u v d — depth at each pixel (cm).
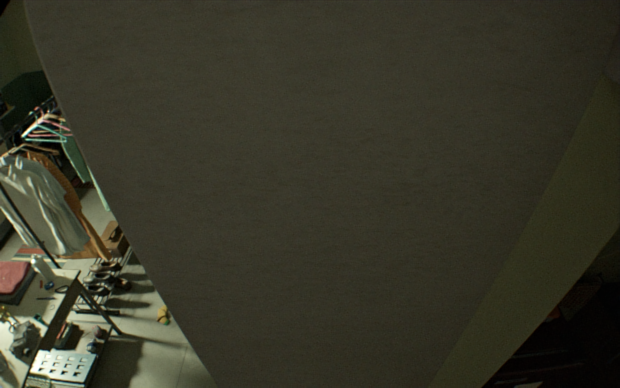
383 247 34.5
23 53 337.7
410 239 33.8
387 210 31.0
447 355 53.7
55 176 182.7
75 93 22.1
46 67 20.6
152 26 19.6
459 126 25.3
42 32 19.0
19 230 191.2
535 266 38.0
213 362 52.7
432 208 31.0
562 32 20.5
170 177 27.6
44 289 175.0
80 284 191.0
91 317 241.3
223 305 41.0
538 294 42.3
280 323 44.4
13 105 344.4
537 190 29.9
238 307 41.4
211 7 19.2
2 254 281.8
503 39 20.9
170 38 20.2
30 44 332.2
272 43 20.8
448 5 19.5
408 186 29.1
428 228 32.8
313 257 35.3
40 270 171.3
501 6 19.5
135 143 25.2
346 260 35.8
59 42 19.6
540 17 19.9
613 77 21.3
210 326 44.5
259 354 50.8
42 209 177.8
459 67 22.2
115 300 254.5
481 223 32.6
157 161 26.5
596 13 19.5
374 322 45.0
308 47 21.1
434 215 31.6
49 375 186.2
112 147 25.3
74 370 191.9
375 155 26.8
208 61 21.4
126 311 247.7
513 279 39.5
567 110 24.4
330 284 38.7
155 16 19.2
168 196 29.0
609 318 168.1
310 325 45.0
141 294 260.3
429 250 35.1
